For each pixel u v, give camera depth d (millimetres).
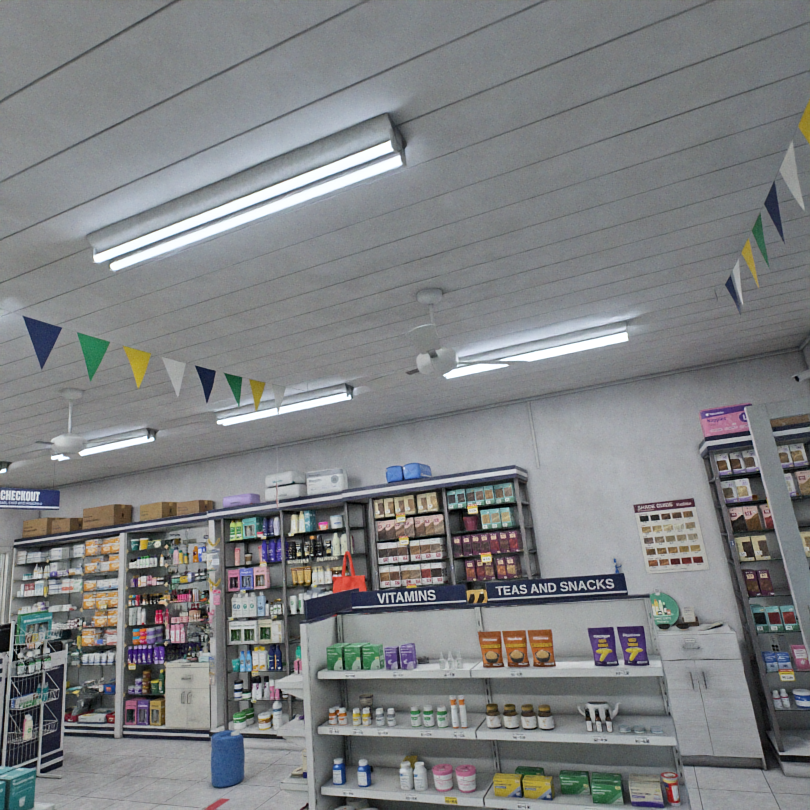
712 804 3340
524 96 1634
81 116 1549
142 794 4348
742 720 3787
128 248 2029
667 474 4656
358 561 5583
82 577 6997
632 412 4855
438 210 2151
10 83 1425
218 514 5827
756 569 4280
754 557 3973
